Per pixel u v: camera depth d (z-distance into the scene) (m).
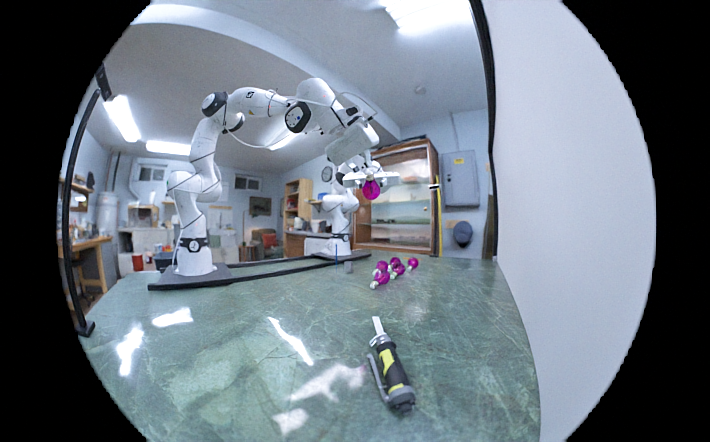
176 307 0.250
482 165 1.366
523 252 0.327
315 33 0.676
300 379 0.172
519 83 0.171
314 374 0.186
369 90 1.319
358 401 0.141
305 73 0.880
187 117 1.170
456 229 1.461
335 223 1.067
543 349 0.109
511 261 0.458
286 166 3.483
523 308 0.253
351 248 2.057
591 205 0.064
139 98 0.471
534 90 0.128
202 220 0.484
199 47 0.378
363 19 0.580
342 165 0.713
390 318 0.361
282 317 0.343
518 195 0.380
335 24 0.616
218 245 2.526
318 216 2.990
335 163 0.536
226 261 2.661
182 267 0.409
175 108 0.935
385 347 0.226
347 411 0.125
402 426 0.098
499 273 0.597
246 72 0.745
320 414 0.117
